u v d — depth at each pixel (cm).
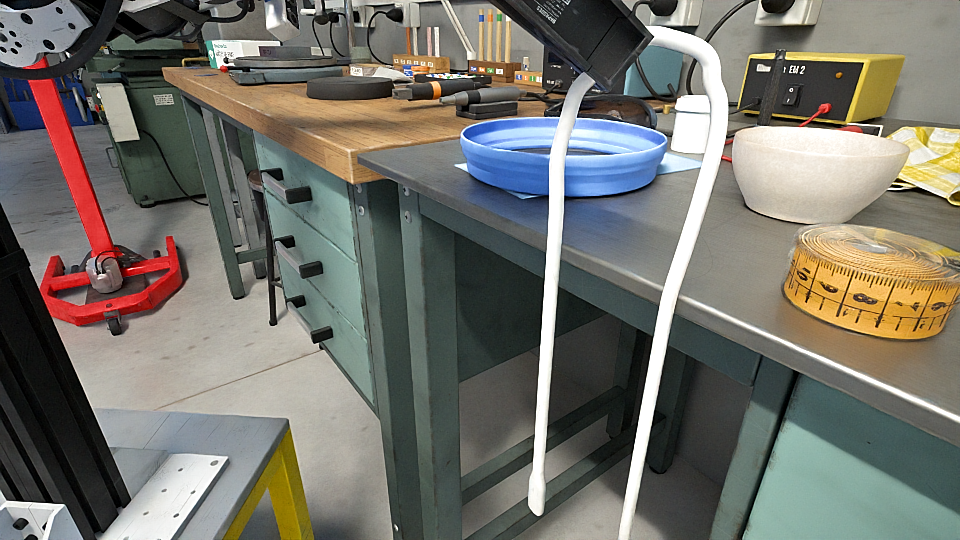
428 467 67.7
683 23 89.5
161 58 269.4
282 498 72.3
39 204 300.4
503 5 21.8
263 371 155.2
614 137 49.8
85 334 173.7
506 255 40.2
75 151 178.9
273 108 80.8
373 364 75.6
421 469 70.2
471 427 133.2
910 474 21.0
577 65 20.4
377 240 63.1
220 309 189.1
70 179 181.1
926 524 21.1
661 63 89.1
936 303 20.1
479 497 113.4
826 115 65.4
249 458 63.3
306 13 166.6
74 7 47.7
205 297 197.5
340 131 63.0
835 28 76.2
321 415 137.3
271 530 106.0
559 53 21.6
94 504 51.7
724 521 29.5
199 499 56.9
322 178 71.9
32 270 219.2
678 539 104.3
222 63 156.4
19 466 46.4
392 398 74.3
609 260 28.0
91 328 177.1
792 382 24.6
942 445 19.9
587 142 51.0
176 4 49.6
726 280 25.8
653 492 114.8
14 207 295.2
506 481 117.4
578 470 98.0
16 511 48.4
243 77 110.4
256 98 92.2
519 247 38.5
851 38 75.0
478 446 127.2
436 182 42.2
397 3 163.6
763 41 84.5
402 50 179.1
